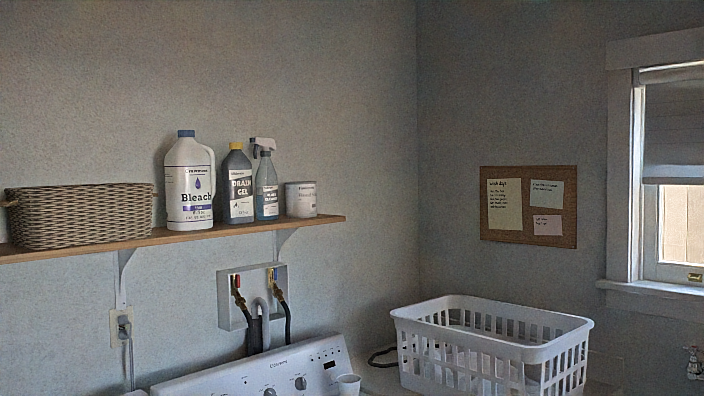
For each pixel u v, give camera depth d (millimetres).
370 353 2355
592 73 1977
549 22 2076
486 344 1713
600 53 1953
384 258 2437
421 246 2581
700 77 1729
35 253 1287
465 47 2342
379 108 2382
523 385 1638
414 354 1931
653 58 1815
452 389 1830
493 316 2123
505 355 1669
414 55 2522
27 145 1484
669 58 1782
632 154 1899
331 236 2224
